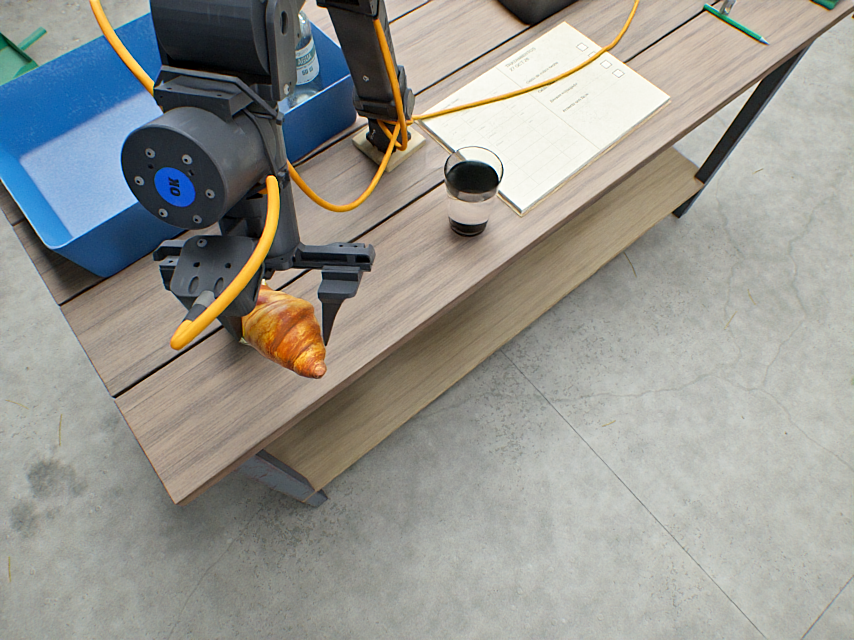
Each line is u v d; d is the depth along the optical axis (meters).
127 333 0.747
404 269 0.791
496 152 0.866
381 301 0.769
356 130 0.905
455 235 0.815
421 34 0.994
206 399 0.709
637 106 0.908
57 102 0.848
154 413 0.701
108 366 0.727
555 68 0.944
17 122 0.830
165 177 0.299
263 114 0.337
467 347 1.403
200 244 0.342
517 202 0.826
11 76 2.031
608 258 1.516
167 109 0.310
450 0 1.033
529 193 0.833
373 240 0.811
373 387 1.358
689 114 0.918
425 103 0.924
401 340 0.753
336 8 0.540
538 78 0.934
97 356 0.733
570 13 1.020
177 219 0.315
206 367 0.727
